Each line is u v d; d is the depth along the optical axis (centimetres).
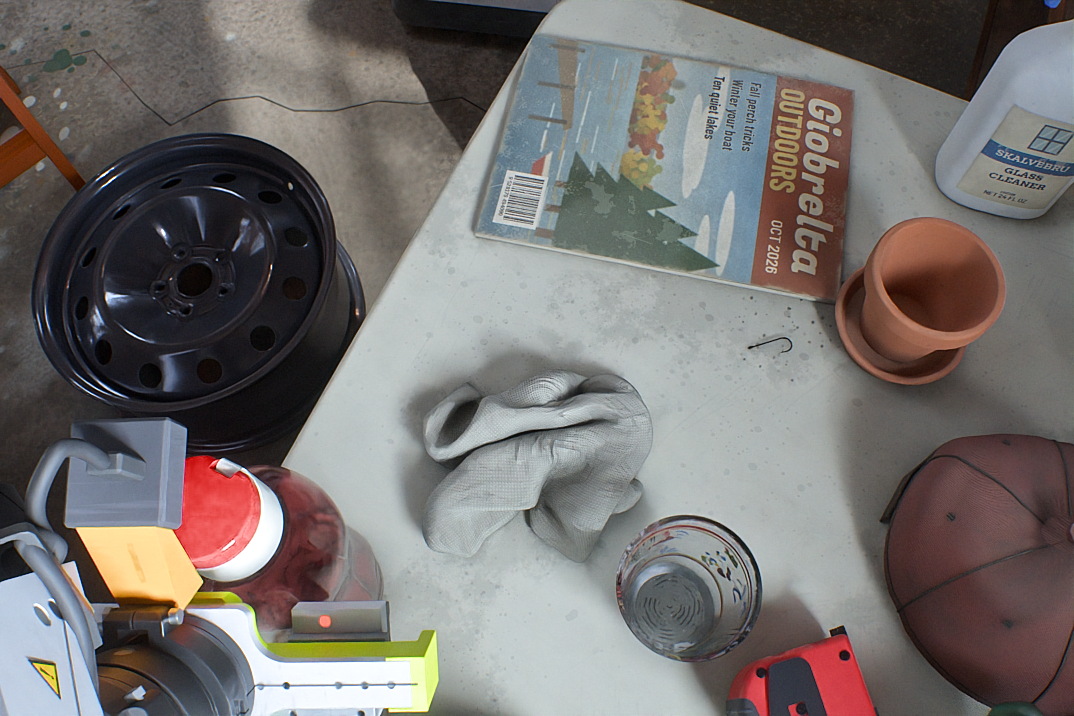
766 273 63.2
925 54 164.8
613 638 54.6
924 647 52.5
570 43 71.7
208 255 133.4
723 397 60.5
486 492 54.4
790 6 169.7
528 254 65.0
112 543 27.8
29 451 137.8
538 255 65.0
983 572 48.1
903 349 57.6
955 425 59.3
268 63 166.9
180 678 27.2
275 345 125.0
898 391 60.4
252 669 31.9
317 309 123.4
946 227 55.8
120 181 134.5
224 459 35.2
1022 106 54.8
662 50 72.2
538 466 54.7
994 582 47.5
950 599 49.5
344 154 158.1
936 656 51.8
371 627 35.0
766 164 66.8
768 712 48.8
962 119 62.1
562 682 53.6
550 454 54.9
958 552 49.3
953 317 58.4
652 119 68.6
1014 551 47.8
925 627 51.5
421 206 153.5
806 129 68.0
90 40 171.0
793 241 64.2
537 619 55.1
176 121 162.2
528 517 57.6
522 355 62.0
